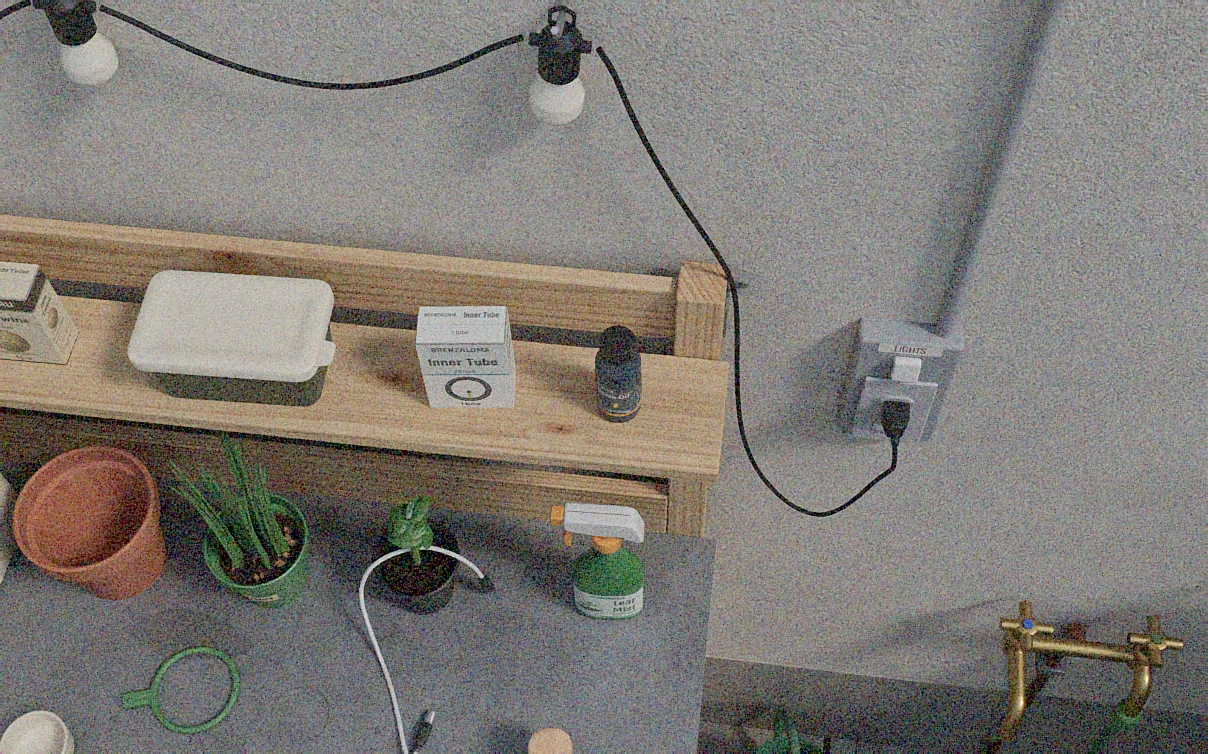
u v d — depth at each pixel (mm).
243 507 1593
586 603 1564
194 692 1566
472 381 1262
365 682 1567
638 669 1566
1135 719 1807
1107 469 1503
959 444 1501
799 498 1654
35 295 1267
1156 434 1432
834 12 1017
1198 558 1644
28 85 1209
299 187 1278
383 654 1584
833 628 1965
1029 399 1409
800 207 1206
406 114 1174
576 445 1278
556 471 1680
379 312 1437
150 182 1303
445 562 1567
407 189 1259
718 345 1307
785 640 2026
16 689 1574
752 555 1802
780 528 1726
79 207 1352
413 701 1553
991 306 1288
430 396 1285
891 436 1366
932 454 1526
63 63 1121
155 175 1293
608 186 1217
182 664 1584
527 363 1328
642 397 1304
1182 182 1116
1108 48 1010
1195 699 2004
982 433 1476
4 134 1272
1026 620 1753
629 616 1588
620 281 1278
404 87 1146
